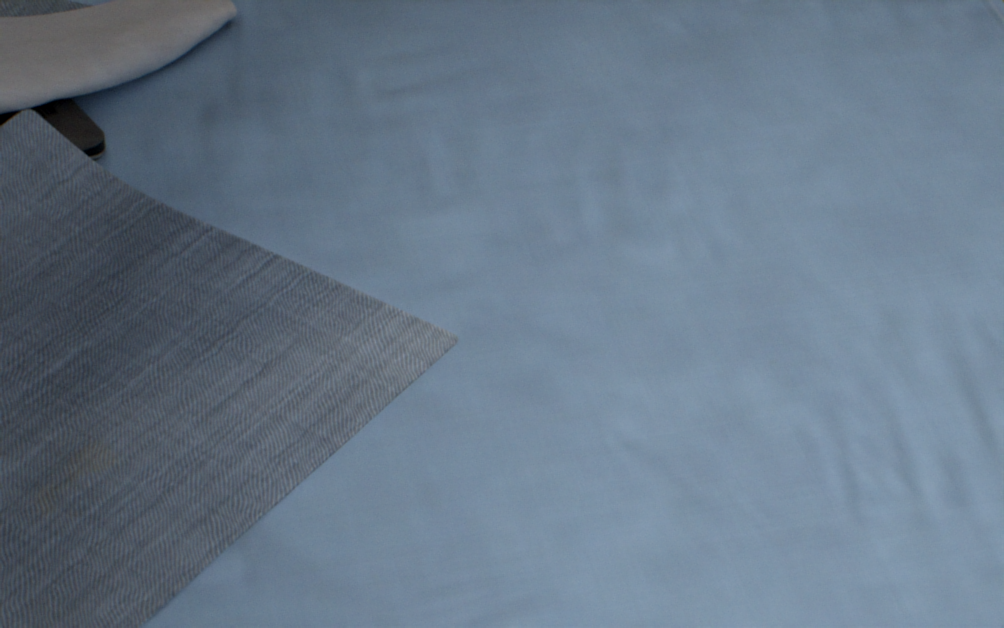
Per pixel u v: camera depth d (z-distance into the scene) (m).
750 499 0.726
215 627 0.658
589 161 0.867
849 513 0.726
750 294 0.812
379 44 0.917
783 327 0.799
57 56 0.841
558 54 0.926
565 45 0.932
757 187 0.866
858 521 0.724
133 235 0.798
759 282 0.818
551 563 0.694
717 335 0.791
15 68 0.821
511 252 0.816
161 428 0.721
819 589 0.697
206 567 0.677
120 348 0.749
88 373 0.738
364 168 0.848
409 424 0.737
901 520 0.726
